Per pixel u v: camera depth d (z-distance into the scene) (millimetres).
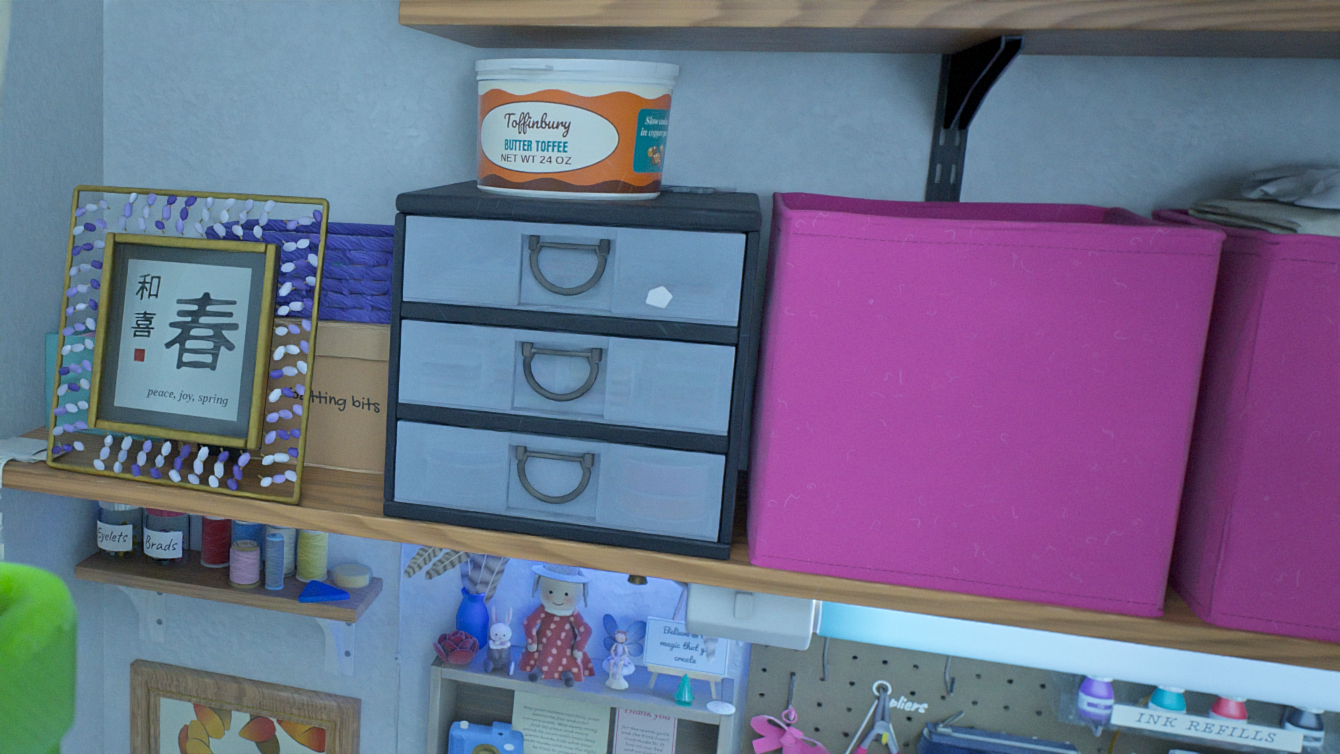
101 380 1075
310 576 1288
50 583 178
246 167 1286
